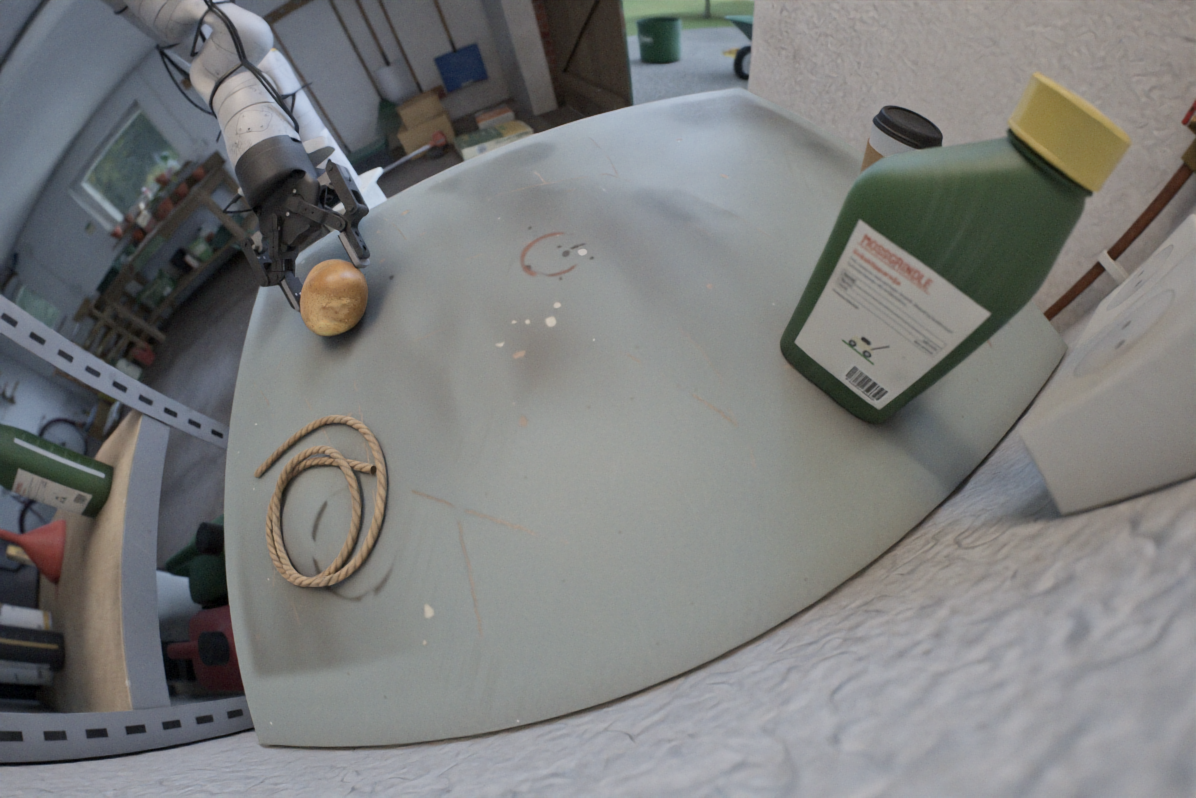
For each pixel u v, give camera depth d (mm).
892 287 119
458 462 225
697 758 77
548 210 327
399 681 165
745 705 98
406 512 215
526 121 2334
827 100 454
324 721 152
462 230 338
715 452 201
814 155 323
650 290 261
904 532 157
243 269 2321
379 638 178
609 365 238
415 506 216
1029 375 172
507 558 193
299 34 1425
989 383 180
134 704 92
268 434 268
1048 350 174
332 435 252
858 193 109
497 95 2660
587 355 244
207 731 139
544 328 261
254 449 263
